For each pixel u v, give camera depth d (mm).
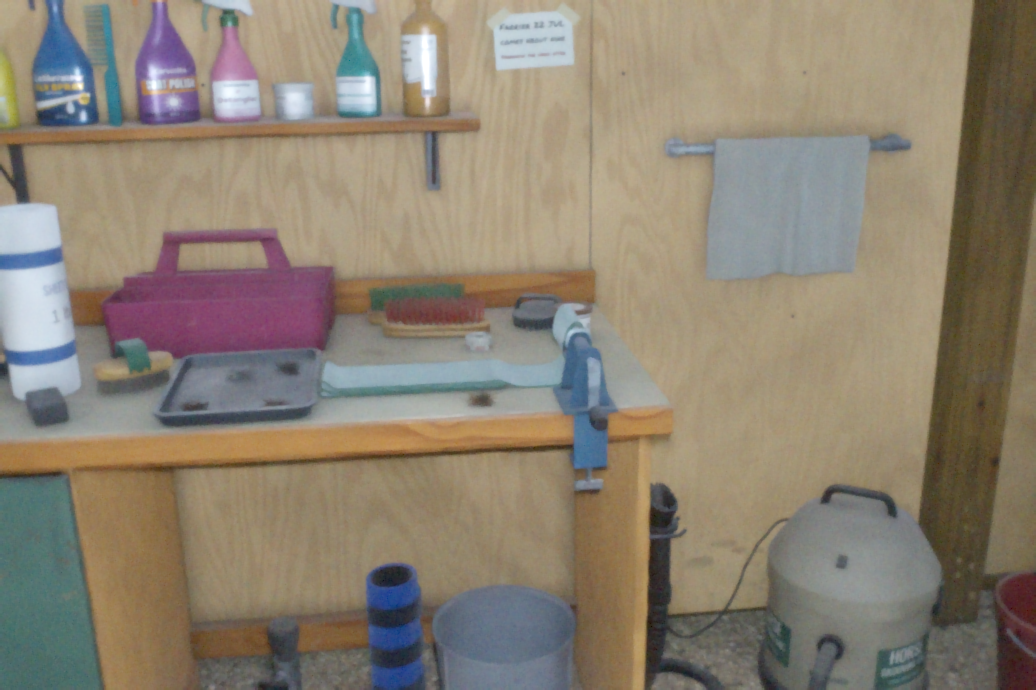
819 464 2260
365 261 2012
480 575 2241
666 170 2030
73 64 1748
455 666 1809
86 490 1523
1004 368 2244
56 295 1531
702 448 2215
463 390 1578
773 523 2289
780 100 2015
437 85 1797
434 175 1946
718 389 2179
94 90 1784
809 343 2173
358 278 2014
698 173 2039
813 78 2010
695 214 2062
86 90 1767
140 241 1951
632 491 1615
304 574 2192
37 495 1448
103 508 1603
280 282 1839
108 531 1623
